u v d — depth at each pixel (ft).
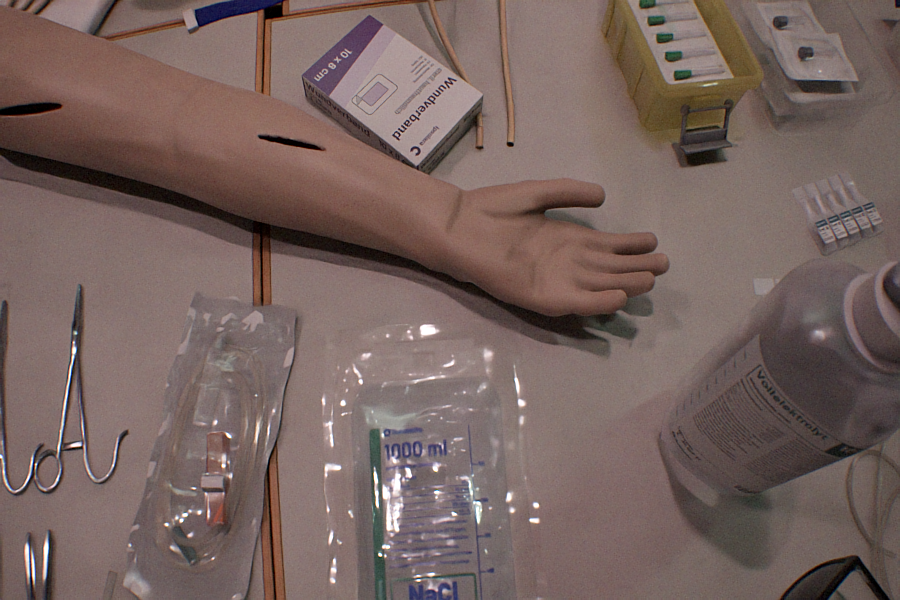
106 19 1.976
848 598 1.307
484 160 1.745
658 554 1.356
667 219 1.685
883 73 1.943
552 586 1.333
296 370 1.512
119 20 1.972
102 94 1.461
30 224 1.663
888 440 1.451
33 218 1.671
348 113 1.704
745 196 1.721
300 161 1.460
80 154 1.536
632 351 1.540
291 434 1.454
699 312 1.581
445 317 1.568
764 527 1.375
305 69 1.869
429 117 1.693
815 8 2.053
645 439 1.457
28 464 1.406
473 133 1.780
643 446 1.450
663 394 1.499
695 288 1.607
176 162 1.480
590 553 1.359
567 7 1.989
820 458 0.999
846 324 0.839
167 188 1.586
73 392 1.479
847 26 2.025
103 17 1.947
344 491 1.407
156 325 1.550
